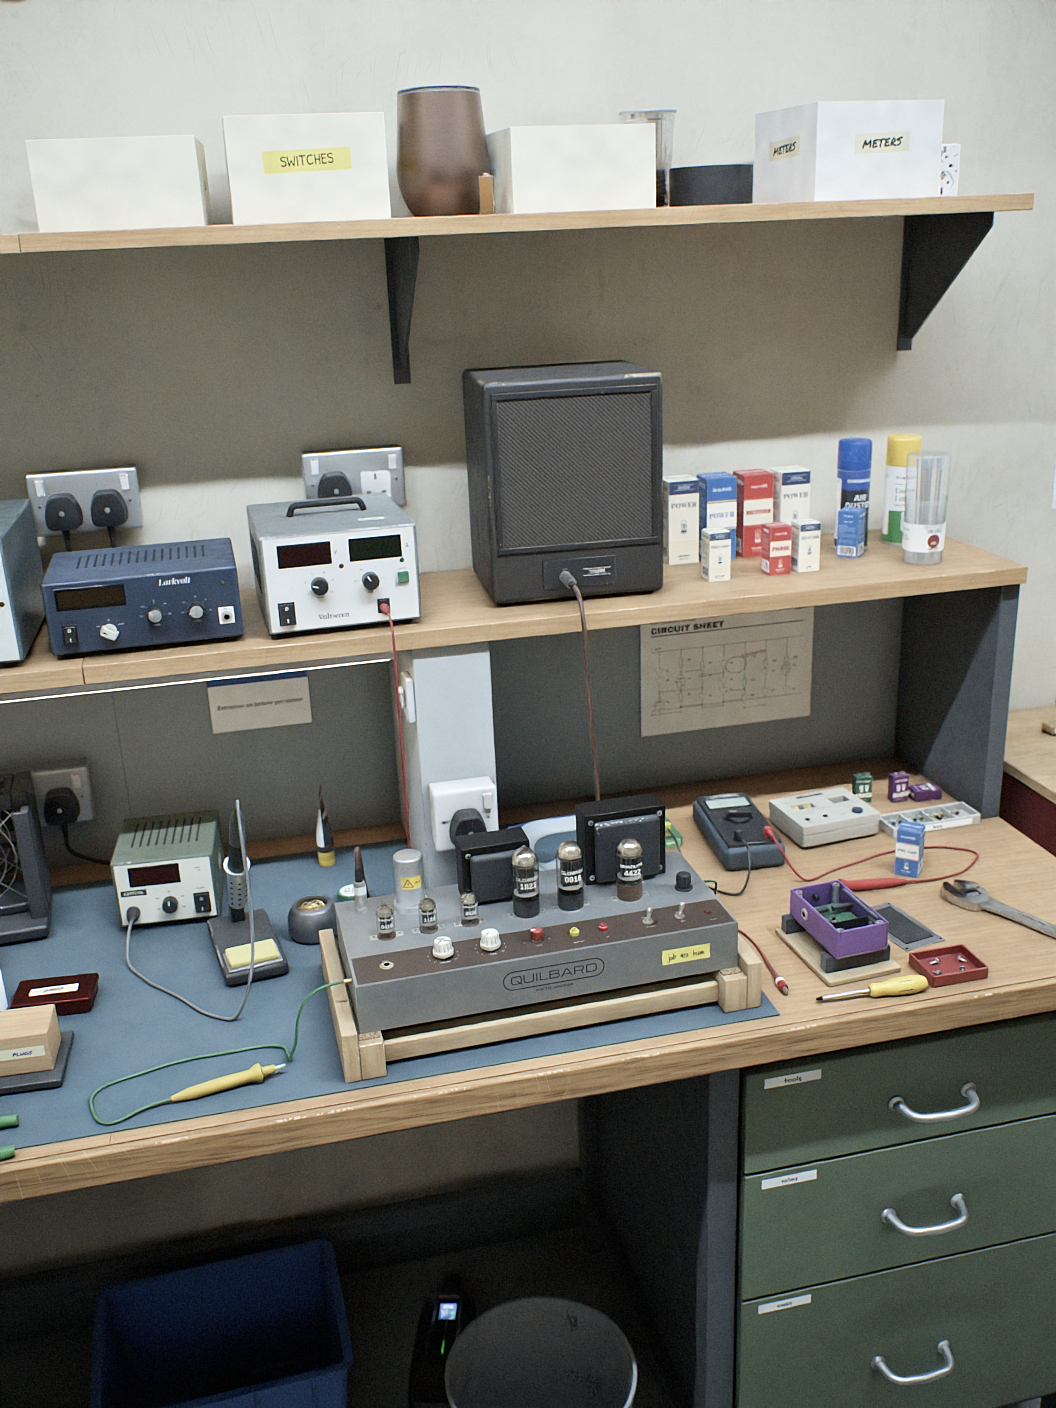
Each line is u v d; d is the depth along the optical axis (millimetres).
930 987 1566
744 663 2119
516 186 1614
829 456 2075
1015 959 1617
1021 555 2216
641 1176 2038
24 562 1661
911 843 1812
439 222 1577
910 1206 1687
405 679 1710
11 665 1598
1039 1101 1679
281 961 1642
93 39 1655
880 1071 1601
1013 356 2092
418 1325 2199
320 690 1970
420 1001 1443
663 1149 1894
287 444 1875
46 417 1789
